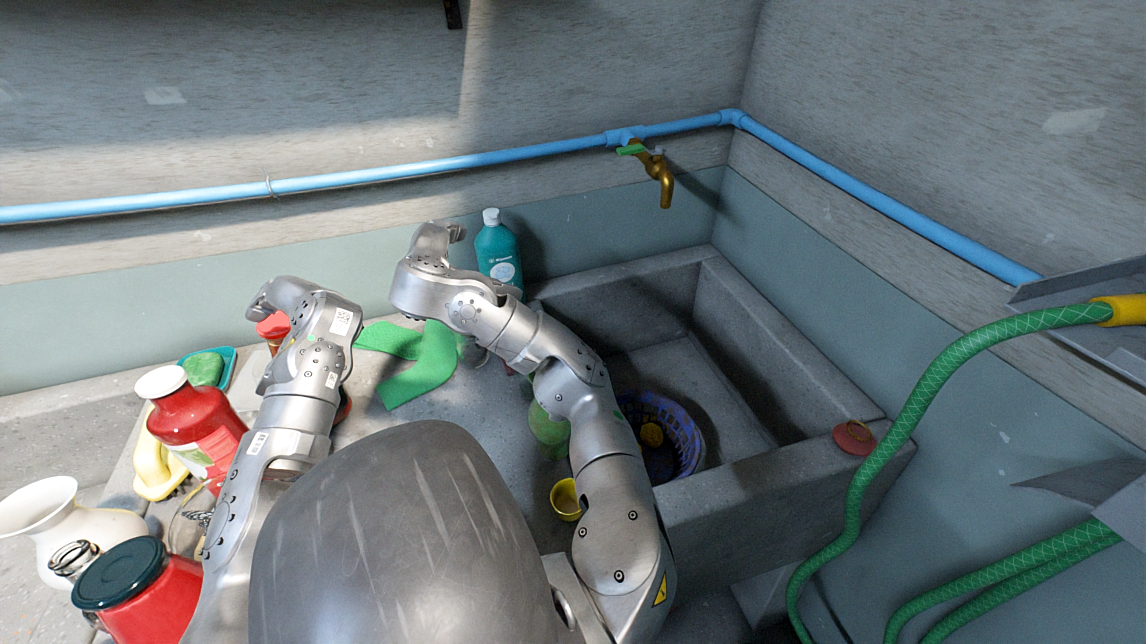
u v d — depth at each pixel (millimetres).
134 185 819
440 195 967
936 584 876
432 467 219
